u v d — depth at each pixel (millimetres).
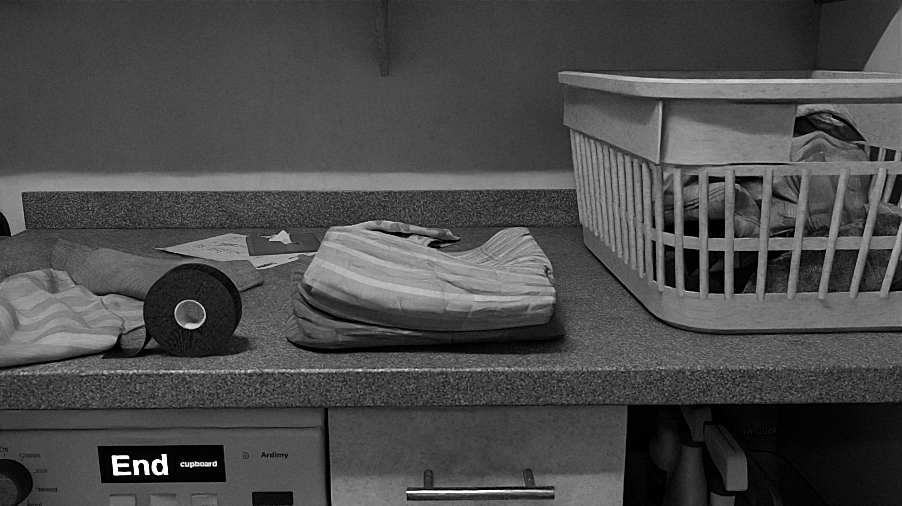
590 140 1023
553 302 733
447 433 782
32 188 1319
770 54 1288
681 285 802
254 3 1256
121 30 1263
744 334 816
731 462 906
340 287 741
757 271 786
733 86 710
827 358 751
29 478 795
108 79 1280
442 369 730
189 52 1272
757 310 801
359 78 1286
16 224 1333
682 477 1061
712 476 941
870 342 793
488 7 1264
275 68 1280
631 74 1200
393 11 1263
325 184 1325
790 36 1282
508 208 1326
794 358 751
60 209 1314
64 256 991
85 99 1287
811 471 1315
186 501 810
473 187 1331
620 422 782
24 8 1253
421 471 791
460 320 740
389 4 1260
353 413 775
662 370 732
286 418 790
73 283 964
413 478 792
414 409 775
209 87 1286
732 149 742
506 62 1284
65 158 1308
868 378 737
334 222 1326
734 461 906
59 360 750
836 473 1234
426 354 763
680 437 1064
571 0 1263
